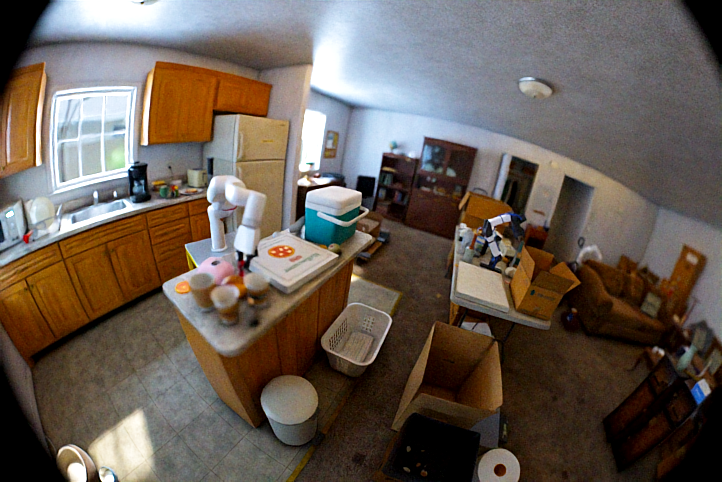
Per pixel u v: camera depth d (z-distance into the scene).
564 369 1.452
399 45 1.469
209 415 0.841
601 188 3.178
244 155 1.987
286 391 0.819
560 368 1.474
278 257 0.987
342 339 1.707
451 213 4.347
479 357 1.198
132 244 1.215
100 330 0.880
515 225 1.563
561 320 2.202
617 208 3.065
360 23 1.191
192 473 0.464
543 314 1.123
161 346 1.112
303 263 0.985
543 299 1.107
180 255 1.718
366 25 1.212
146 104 1.202
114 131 1.108
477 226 2.855
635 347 1.484
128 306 1.250
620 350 1.520
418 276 2.917
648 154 1.121
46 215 0.454
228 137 1.876
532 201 3.982
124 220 1.111
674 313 1.278
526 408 1.136
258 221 0.818
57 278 0.530
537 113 2.008
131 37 0.727
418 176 4.653
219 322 0.607
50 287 0.456
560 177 3.581
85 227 0.768
